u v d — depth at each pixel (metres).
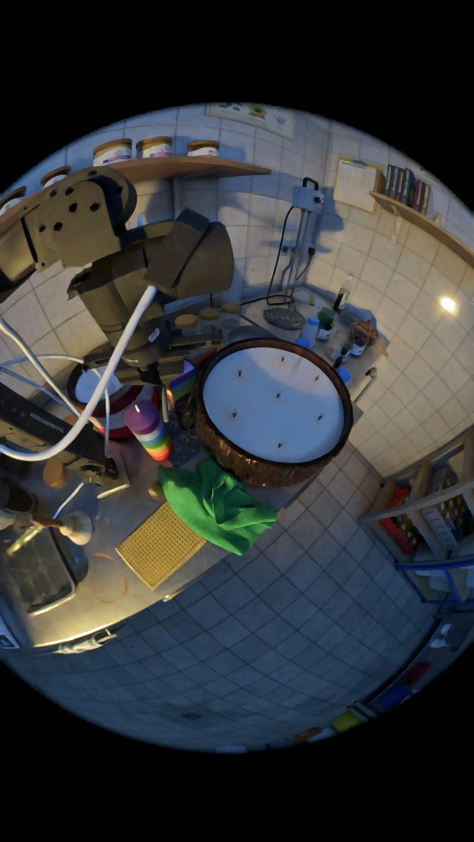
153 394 0.458
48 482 0.371
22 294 0.242
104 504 0.379
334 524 1.131
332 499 1.215
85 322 0.459
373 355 0.672
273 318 0.729
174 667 0.603
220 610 0.868
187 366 0.439
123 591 0.290
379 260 0.532
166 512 0.380
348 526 1.119
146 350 0.171
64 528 0.289
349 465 1.334
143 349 0.167
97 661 0.493
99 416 0.360
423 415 0.785
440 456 0.755
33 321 0.323
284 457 0.342
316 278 0.881
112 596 0.279
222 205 0.389
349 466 1.330
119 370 0.199
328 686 0.416
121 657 0.579
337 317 0.794
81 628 0.213
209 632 0.783
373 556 0.994
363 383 1.064
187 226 0.079
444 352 0.520
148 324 0.147
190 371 0.435
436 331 0.507
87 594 0.269
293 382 0.425
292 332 0.688
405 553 0.854
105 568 0.310
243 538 0.361
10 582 0.194
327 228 0.597
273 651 0.700
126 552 0.329
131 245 0.089
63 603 0.238
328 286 0.861
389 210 0.270
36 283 0.255
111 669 0.480
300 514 1.170
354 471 1.311
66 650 0.168
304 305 0.818
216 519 0.348
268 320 0.708
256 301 0.799
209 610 0.865
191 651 0.695
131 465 0.428
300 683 0.496
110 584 0.293
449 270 0.259
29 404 0.186
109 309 0.110
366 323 0.615
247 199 0.397
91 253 0.066
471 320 0.298
